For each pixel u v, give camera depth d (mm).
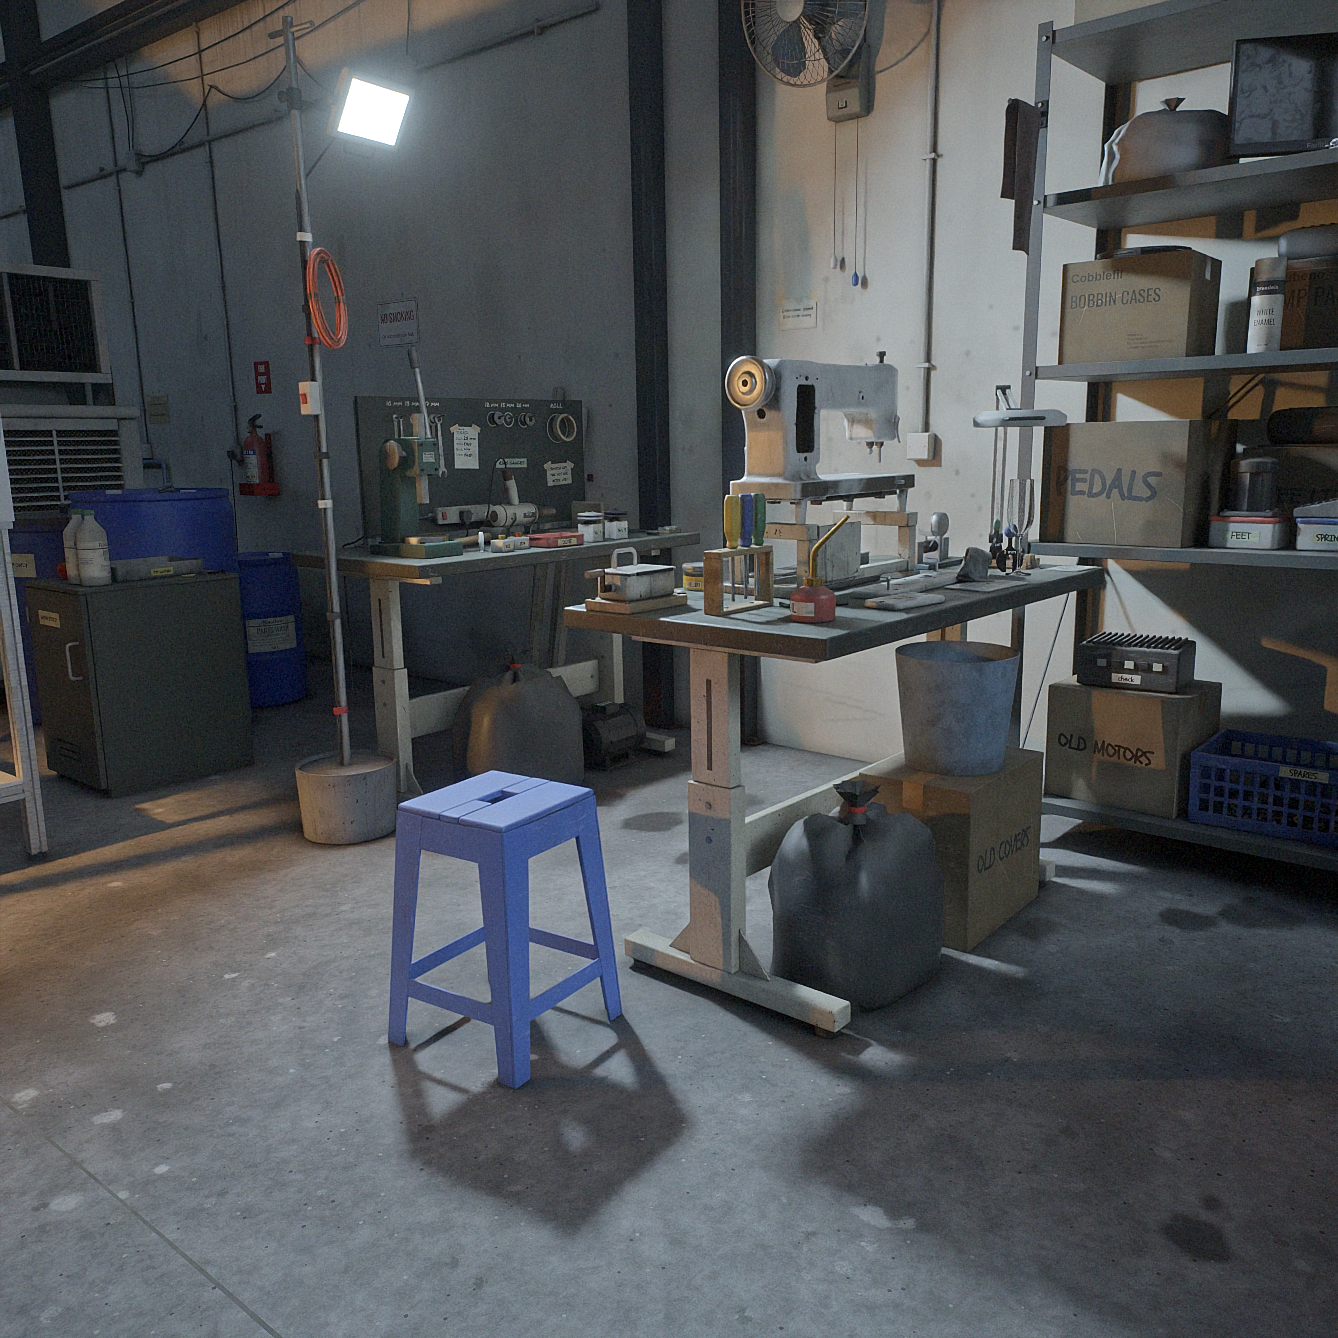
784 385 2271
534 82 4509
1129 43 2804
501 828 1988
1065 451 2956
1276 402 3026
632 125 4140
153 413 6825
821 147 3755
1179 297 2732
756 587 2266
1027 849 2743
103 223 6846
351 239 5388
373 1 5032
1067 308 2886
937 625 2189
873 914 2228
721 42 3850
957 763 2568
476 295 4906
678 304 4224
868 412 2558
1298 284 2745
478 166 4778
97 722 3690
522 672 3656
